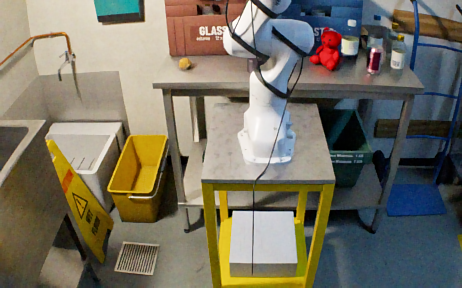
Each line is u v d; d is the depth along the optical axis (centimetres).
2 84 174.1
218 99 217.9
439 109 209.6
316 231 118.7
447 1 169.5
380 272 168.5
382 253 178.3
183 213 188.6
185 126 229.8
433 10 174.8
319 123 130.4
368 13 181.9
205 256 184.0
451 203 201.9
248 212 164.4
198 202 184.9
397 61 141.5
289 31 100.8
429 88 202.4
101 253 180.6
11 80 183.4
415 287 156.9
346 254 180.3
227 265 153.1
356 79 143.2
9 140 123.9
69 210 143.8
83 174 189.5
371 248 181.9
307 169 110.4
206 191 111.2
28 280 103.0
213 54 165.1
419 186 216.4
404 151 229.2
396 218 197.6
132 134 235.9
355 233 191.4
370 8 180.2
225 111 138.8
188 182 197.4
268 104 112.3
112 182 194.9
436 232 184.8
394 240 184.5
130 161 226.4
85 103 224.8
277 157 113.6
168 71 153.3
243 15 99.8
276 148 112.2
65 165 171.1
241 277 147.7
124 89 217.9
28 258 105.9
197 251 186.8
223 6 180.5
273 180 107.4
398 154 159.6
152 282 170.8
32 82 207.4
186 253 185.8
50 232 123.9
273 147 111.0
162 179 221.0
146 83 214.8
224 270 150.9
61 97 223.3
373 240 186.2
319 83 141.1
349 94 145.9
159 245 189.7
